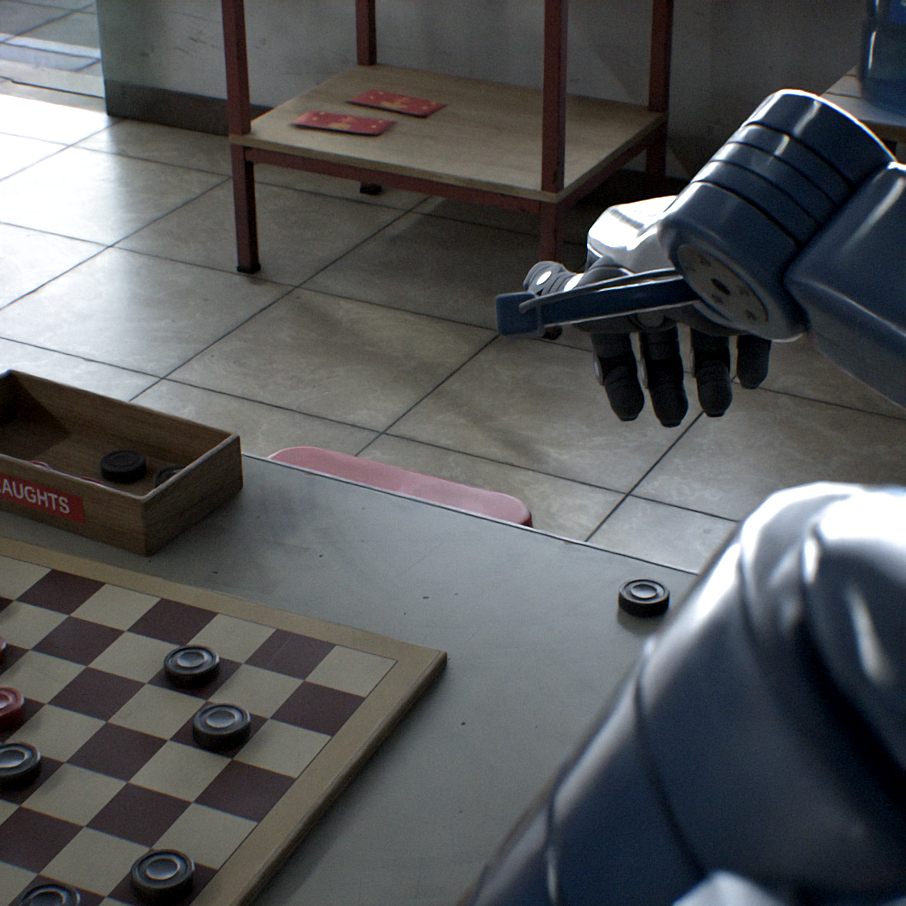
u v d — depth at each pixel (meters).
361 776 1.044
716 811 0.232
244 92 3.312
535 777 1.042
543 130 3.053
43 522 1.276
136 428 1.340
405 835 1.001
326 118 3.411
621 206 1.014
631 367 1.092
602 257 0.988
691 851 0.236
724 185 0.798
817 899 0.219
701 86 3.540
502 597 1.196
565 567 1.225
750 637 0.237
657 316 0.952
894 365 0.764
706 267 0.814
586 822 0.255
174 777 1.028
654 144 3.455
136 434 1.343
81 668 1.116
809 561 0.249
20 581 1.198
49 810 1.006
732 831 0.229
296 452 1.857
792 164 0.791
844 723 0.229
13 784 1.019
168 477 1.302
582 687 1.113
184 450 1.325
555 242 3.133
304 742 1.054
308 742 1.054
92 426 1.362
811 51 3.412
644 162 3.663
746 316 0.824
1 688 1.084
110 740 1.057
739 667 0.235
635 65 3.585
